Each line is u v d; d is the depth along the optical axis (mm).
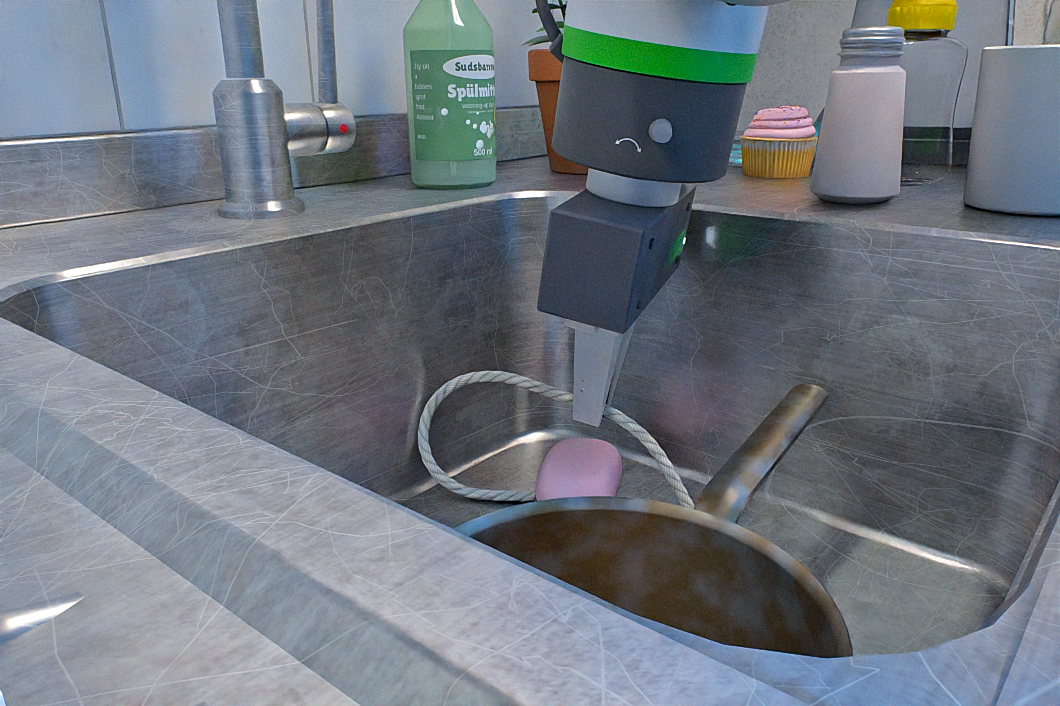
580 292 435
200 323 435
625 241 415
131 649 139
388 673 128
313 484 182
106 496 185
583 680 123
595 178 458
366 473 539
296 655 137
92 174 515
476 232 586
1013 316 440
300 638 139
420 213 543
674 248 508
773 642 348
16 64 477
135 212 537
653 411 603
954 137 729
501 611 138
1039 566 150
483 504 556
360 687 129
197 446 201
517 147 818
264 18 589
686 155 418
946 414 472
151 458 195
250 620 146
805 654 325
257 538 161
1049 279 426
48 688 131
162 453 197
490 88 615
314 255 483
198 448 200
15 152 480
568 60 429
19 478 199
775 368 534
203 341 437
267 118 499
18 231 477
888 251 475
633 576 390
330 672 132
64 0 489
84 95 508
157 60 537
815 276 505
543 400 653
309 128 528
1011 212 494
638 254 416
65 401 229
